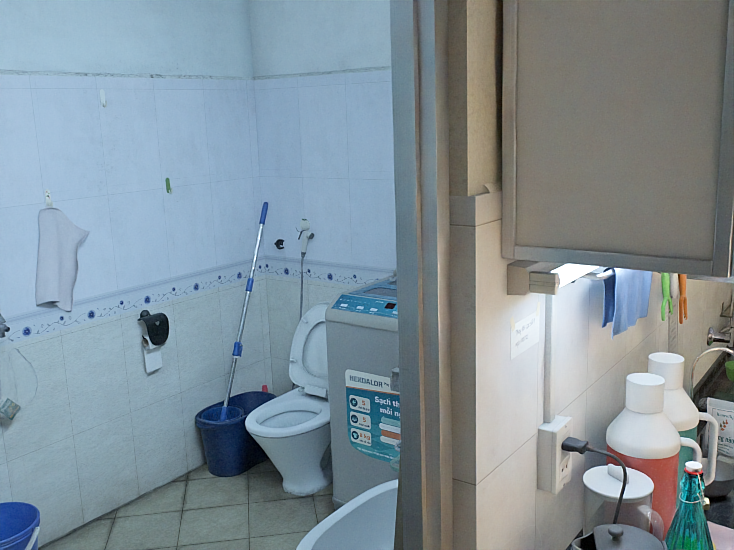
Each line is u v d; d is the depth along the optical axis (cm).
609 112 101.9
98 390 337.8
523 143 109.9
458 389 114.1
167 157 356.4
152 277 356.1
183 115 361.7
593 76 102.2
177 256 367.1
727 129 93.3
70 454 329.4
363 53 355.3
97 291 332.5
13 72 292.9
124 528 335.1
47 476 321.3
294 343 380.1
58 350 319.8
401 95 106.0
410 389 114.8
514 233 113.1
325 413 352.5
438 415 112.7
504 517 125.4
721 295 257.9
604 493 138.4
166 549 317.5
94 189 326.4
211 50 373.5
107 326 338.4
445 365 112.4
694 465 128.2
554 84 105.6
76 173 318.6
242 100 392.1
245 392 409.4
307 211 392.5
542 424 134.7
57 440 323.5
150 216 351.8
